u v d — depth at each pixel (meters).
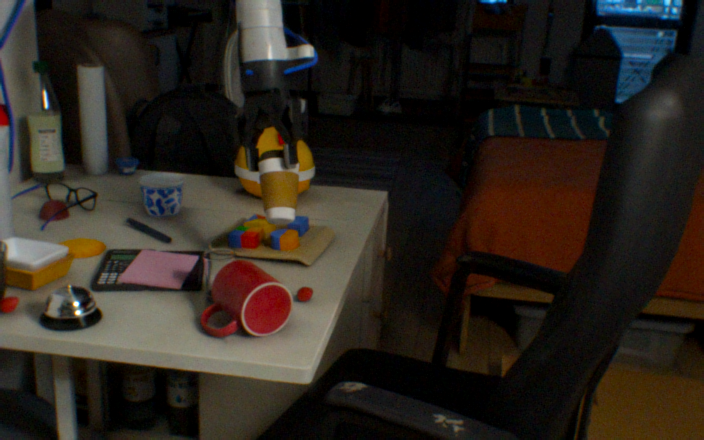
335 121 6.603
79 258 1.367
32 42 1.848
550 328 0.970
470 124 6.617
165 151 2.169
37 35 2.027
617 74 6.505
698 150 0.942
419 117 6.082
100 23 2.554
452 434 0.973
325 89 7.680
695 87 0.907
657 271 0.991
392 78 6.623
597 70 6.545
